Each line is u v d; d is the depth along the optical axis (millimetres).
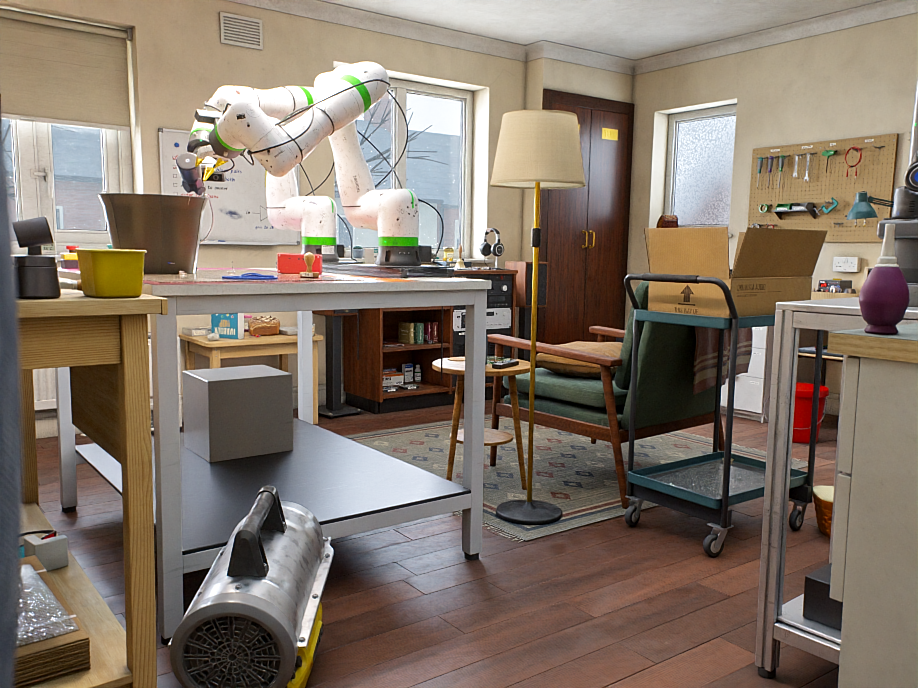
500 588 2384
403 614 2208
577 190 5903
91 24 4147
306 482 2608
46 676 1488
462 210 5802
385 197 2644
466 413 2552
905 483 975
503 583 2420
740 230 5490
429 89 5506
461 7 4770
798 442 4269
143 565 1503
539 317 5816
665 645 2064
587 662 1971
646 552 2689
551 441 4183
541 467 3683
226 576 1651
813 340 4983
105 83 4238
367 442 4100
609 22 5042
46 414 4130
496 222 5751
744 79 5403
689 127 6000
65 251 4276
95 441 1771
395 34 5095
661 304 2803
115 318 1437
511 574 2487
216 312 2003
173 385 1960
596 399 3274
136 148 4340
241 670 1574
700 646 2066
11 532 170
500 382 3622
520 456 3323
